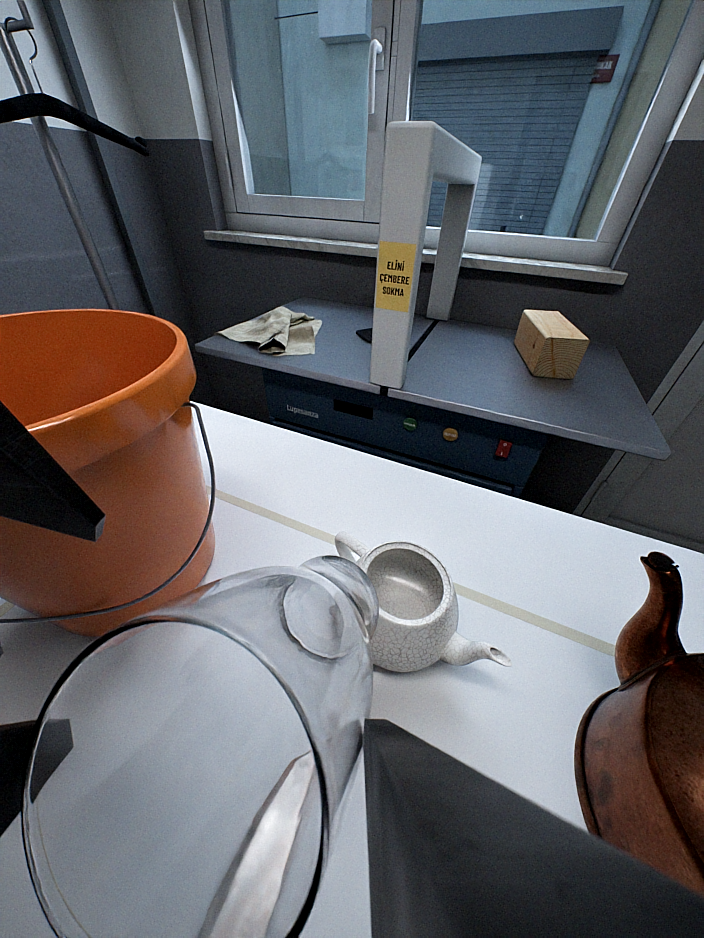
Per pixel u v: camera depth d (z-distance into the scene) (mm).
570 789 276
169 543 320
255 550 445
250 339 818
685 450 1050
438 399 642
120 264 1179
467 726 306
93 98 983
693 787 197
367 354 800
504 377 727
